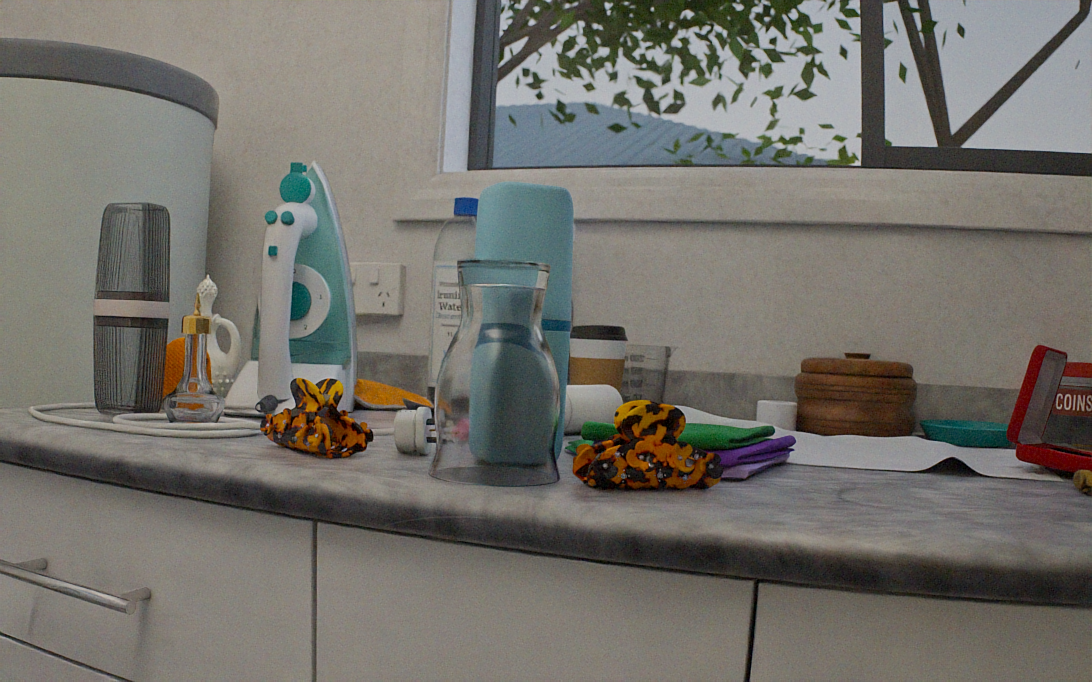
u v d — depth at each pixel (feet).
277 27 4.899
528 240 2.336
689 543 1.754
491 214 2.332
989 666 1.607
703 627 1.817
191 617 2.304
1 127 3.370
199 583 2.290
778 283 3.938
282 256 3.145
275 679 2.206
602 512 1.840
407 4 4.529
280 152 4.883
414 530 1.988
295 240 3.192
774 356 3.946
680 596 1.835
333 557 2.135
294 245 3.187
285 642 2.191
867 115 4.028
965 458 2.590
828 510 1.870
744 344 3.994
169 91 3.839
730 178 3.968
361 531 2.105
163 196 3.886
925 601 1.657
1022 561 1.529
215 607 2.272
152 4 5.262
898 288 3.749
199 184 4.173
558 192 2.365
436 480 2.067
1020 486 2.241
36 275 3.465
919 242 3.714
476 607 2.000
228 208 5.014
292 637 2.183
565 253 2.384
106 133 3.609
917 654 1.660
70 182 3.521
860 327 3.810
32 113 3.416
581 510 1.856
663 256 4.124
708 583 1.814
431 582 2.040
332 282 3.542
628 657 1.875
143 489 2.381
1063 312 3.490
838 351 3.845
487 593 1.990
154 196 3.835
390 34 4.633
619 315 4.201
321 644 2.152
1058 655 1.557
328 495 2.052
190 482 2.203
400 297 4.565
